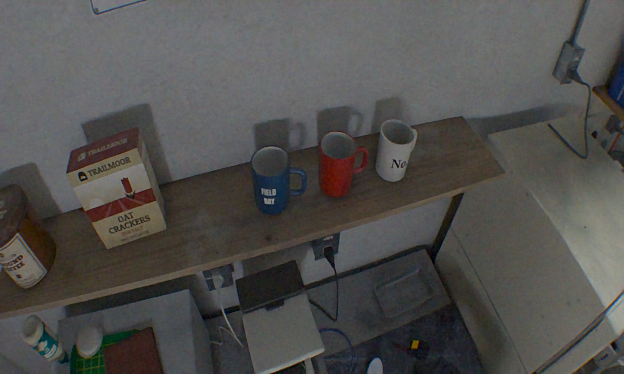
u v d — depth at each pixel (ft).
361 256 4.018
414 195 2.353
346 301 3.831
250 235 2.136
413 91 2.614
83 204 1.749
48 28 1.438
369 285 3.954
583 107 3.695
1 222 1.530
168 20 1.701
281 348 2.472
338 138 2.302
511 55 2.669
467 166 2.552
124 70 1.781
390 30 2.191
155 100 1.980
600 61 3.165
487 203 3.047
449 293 3.968
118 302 3.134
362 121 2.657
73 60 1.612
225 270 3.057
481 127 3.200
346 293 3.893
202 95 2.078
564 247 2.139
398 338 3.535
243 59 2.016
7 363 3.135
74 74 1.664
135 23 1.639
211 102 2.133
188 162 2.371
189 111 2.118
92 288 1.857
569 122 3.125
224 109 2.199
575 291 2.050
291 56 2.108
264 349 2.465
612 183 2.529
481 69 2.676
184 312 2.772
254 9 1.833
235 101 2.189
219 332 3.579
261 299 2.686
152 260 2.004
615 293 1.810
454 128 2.855
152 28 1.695
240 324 3.646
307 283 4.014
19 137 1.728
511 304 2.842
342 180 2.220
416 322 3.643
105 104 1.862
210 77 2.018
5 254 1.568
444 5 2.165
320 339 2.522
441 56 2.462
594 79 3.366
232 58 1.988
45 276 1.874
